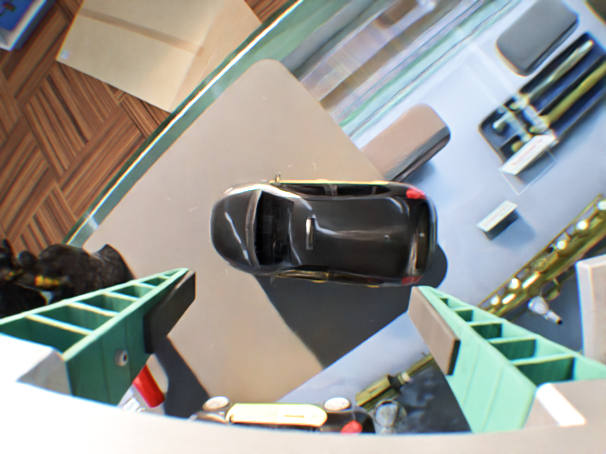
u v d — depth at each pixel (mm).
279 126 211
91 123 1381
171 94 891
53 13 1430
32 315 57
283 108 210
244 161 217
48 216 1465
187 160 226
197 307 230
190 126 224
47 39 1441
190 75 897
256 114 214
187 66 877
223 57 981
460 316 81
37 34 1459
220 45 936
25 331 56
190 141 225
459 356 70
